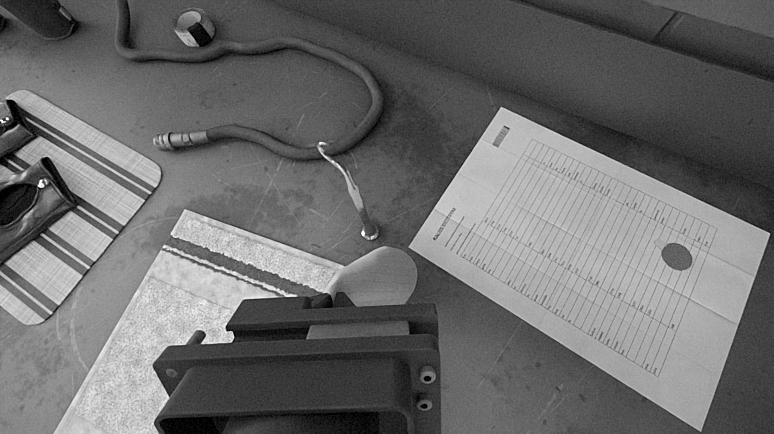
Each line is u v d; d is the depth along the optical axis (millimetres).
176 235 409
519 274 367
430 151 427
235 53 508
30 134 474
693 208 377
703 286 349
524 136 424
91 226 425
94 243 416
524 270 368
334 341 118
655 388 322
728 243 362
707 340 332
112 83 506
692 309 343
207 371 114
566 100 415
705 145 373
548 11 335
